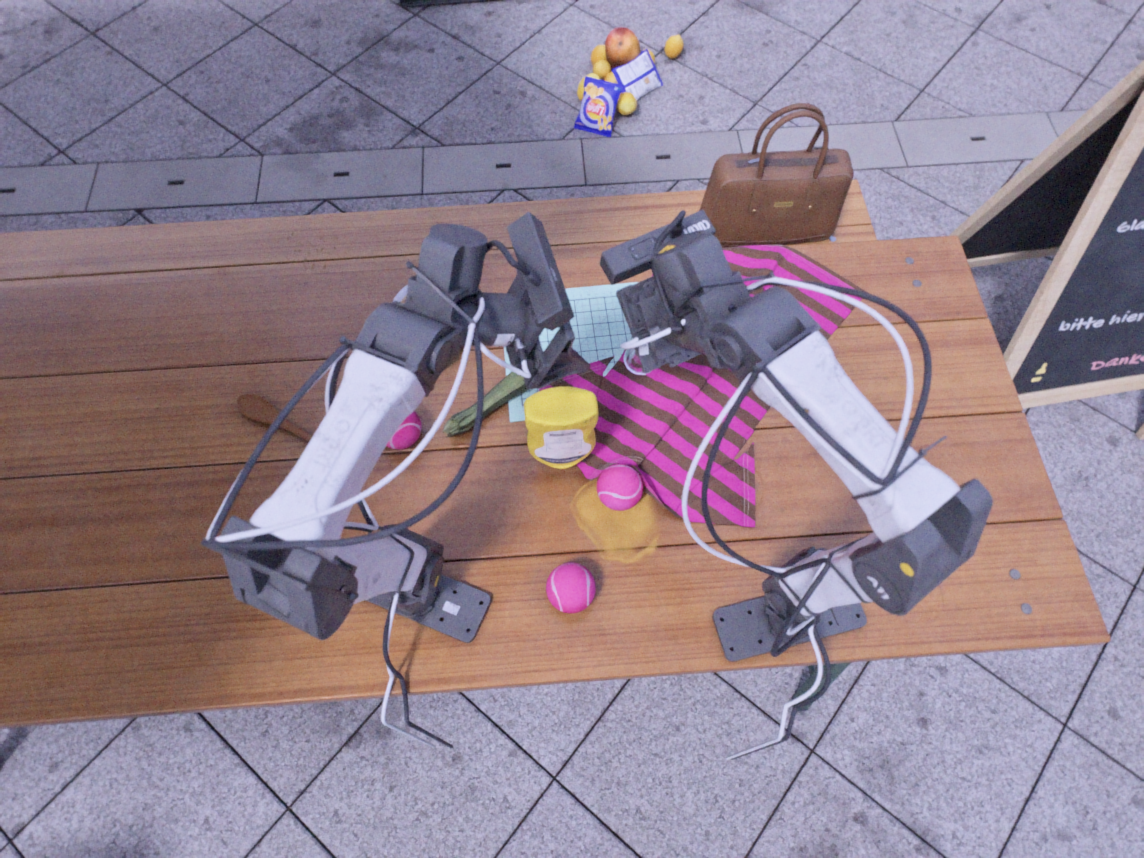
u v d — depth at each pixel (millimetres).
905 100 2601
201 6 2820
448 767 1682
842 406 666
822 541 1110
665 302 779
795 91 2622
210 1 2833
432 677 1026
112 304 1296
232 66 2681
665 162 2478
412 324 721
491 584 1082
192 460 1168
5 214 2383
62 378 1232
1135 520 1934
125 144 2514
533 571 1090
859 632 1052
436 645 1044
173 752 1697
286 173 2458
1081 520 1934
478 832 1626
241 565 664
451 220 1758
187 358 1249
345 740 1709
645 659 1036
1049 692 1752
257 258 1710
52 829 1632
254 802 1652
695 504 1132
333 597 694
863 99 2604
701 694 1748
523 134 2534
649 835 1623
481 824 1633
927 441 1181
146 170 2463
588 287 1308
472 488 1147
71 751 1699
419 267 744
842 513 1129
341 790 1663
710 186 1607
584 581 1021
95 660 1037
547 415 988
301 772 1678
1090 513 1943
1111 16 2786
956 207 2393
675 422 1193
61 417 1201
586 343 1258
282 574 635
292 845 1616
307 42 2734
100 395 1218
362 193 2421
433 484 1150
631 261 804
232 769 1681
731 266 1328
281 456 1171
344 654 1039
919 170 2460
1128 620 1823
